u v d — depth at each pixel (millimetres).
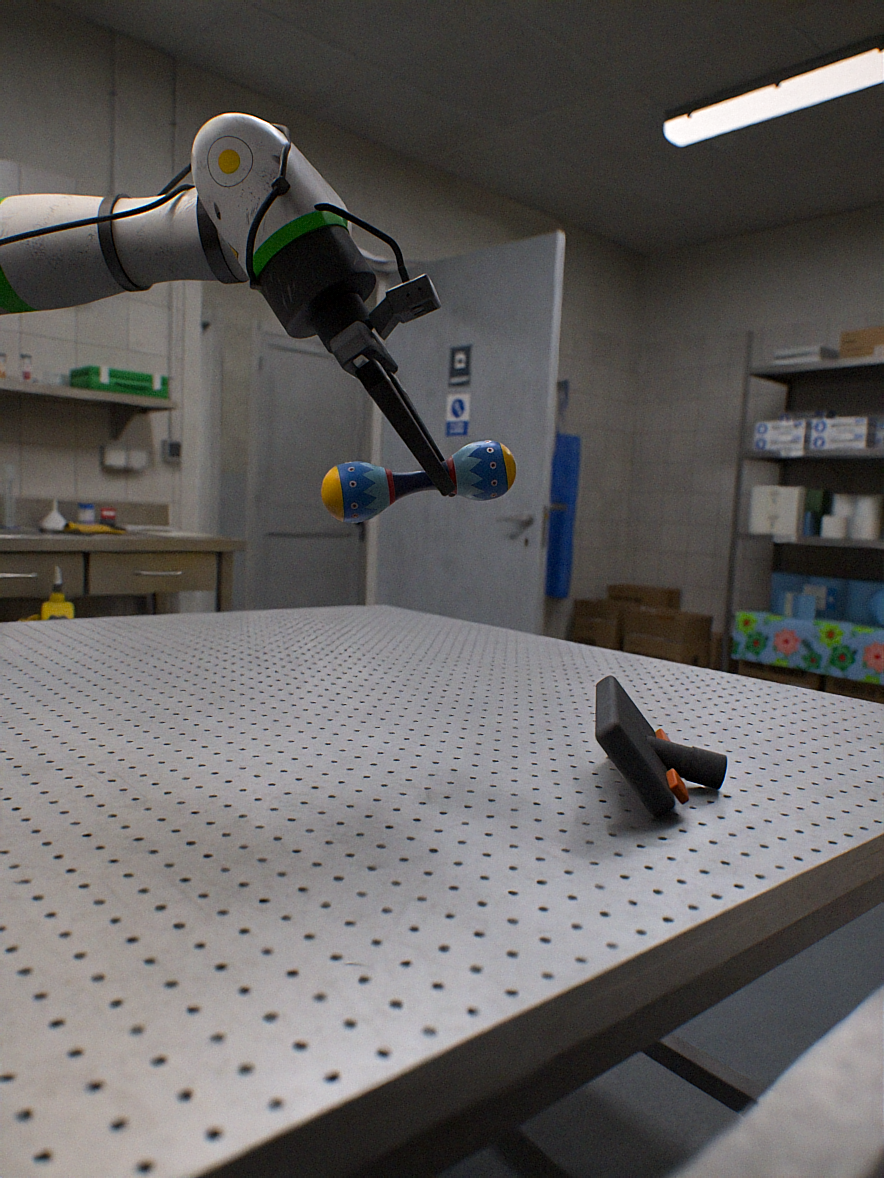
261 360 5327
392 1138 347
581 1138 1421
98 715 869
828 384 4329
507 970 424
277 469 5526
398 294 777
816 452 3901
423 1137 373
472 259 3454
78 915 459
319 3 2702
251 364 5300
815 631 3909
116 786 662
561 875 538
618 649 4721
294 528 5641
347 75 3144
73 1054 350
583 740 860
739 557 4746
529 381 3266
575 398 4815
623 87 3132
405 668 1195
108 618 1534
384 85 3205
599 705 724
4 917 454
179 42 2976
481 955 437
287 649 1302
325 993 397
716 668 4566
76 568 2470
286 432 5544
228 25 2853
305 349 5561
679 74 3028
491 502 3425
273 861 539
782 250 4518
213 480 5202
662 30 2761
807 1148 214
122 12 2810
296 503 5650
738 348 4715
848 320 4283
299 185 767
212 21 2835
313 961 424
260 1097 327
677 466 5014
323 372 5692
